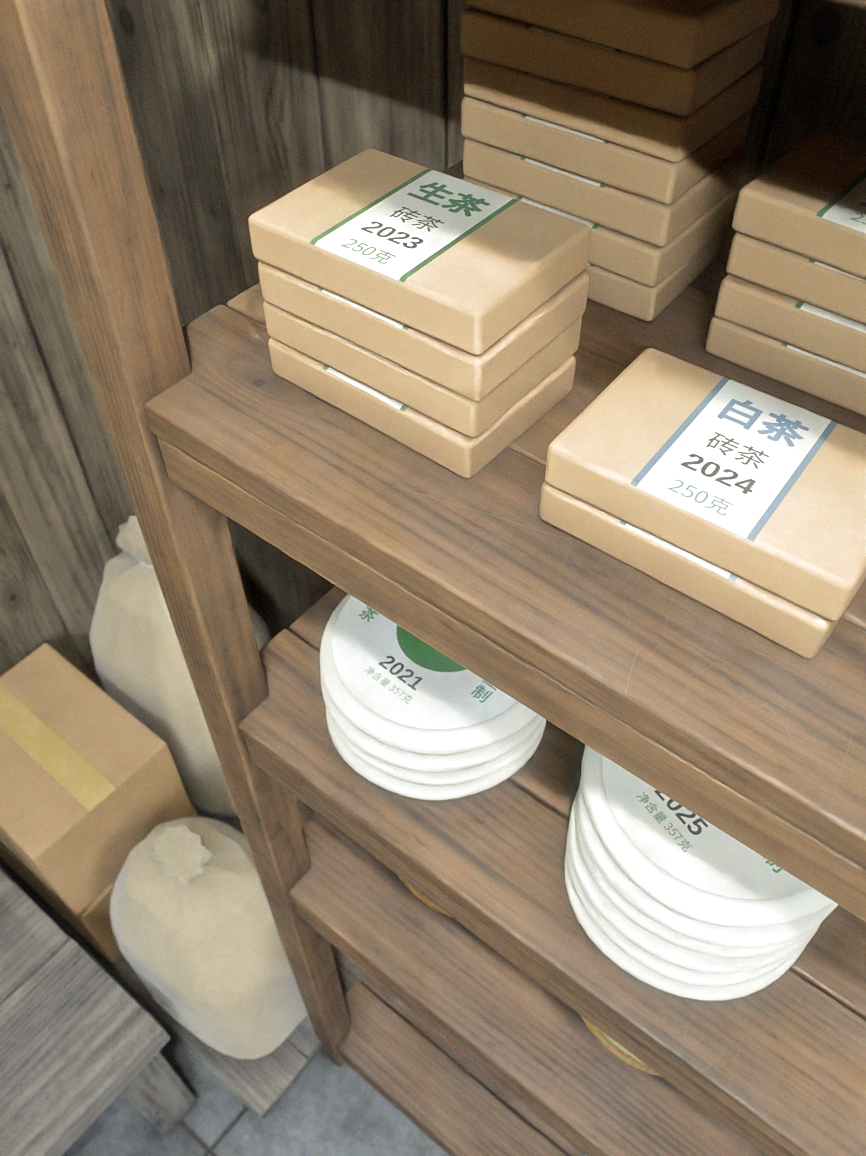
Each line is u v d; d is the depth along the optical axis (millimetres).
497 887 724
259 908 1303
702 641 448
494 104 589
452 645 504
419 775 742
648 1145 905
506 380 497
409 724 706
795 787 398
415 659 744
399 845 747
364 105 917
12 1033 1278
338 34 885
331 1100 1565
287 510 529
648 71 509
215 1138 1530
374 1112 1553
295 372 564
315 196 515
